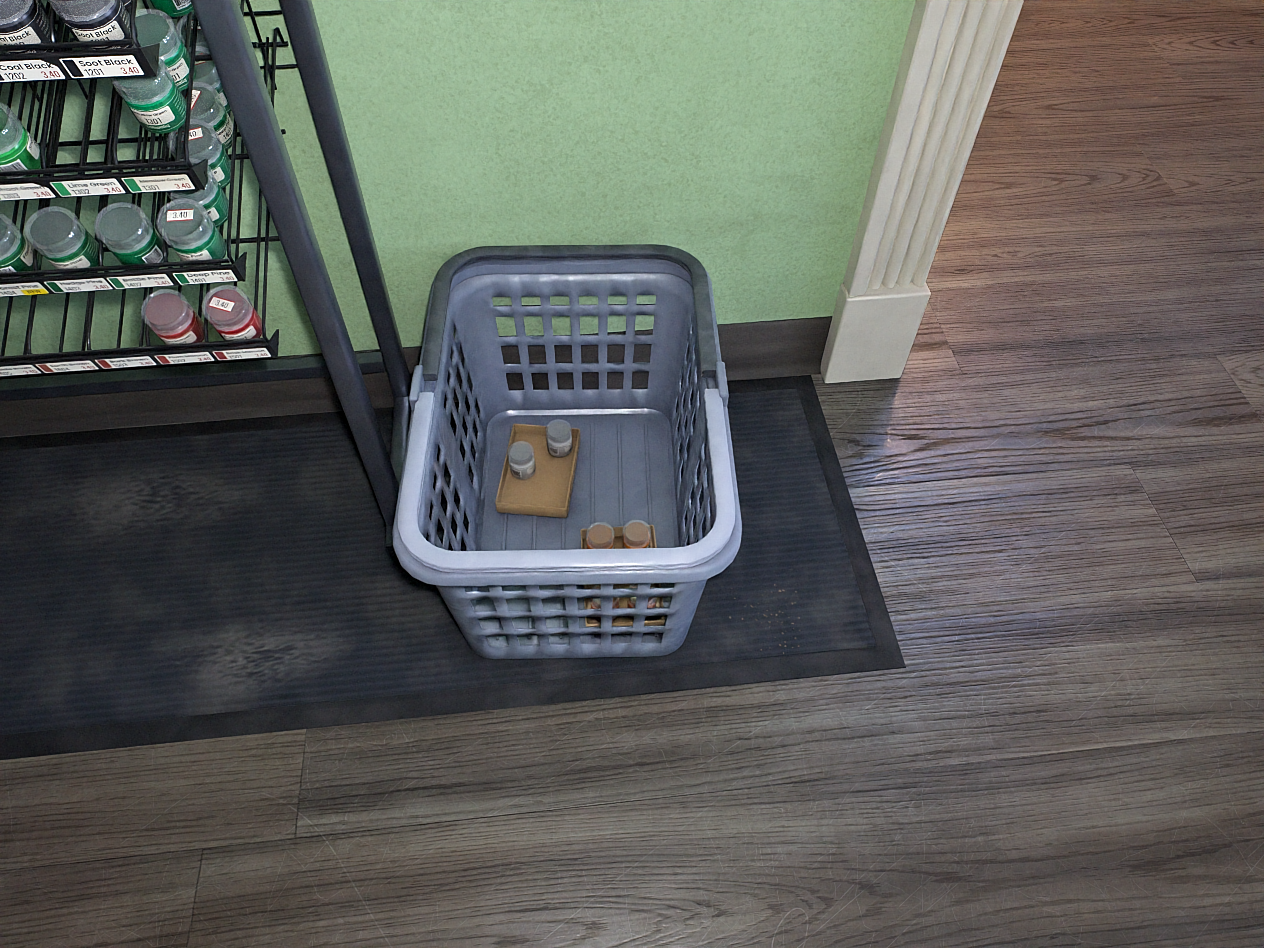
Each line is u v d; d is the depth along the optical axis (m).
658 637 1.028
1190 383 1.287
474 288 1.076
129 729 0.962
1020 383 1.284
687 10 0.873
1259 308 1.384
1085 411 1.253
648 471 1.171
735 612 1.051
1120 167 1.608
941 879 0.879
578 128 0.959
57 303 1.064
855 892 0.871
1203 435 1.227
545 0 0.850
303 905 0.861
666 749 0.956
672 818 0.913
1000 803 0.924
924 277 1.157
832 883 0.876
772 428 1.223
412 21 0.852
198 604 1.053
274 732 0.965
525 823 0.909
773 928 0.852
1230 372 1.300
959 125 0.987
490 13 0.854
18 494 1.147
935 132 0.991
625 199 1.037
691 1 0.866
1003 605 1.065
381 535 1.113
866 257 1.109
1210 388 1.281
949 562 1.101
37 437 1.209
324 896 0.866
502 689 0.992
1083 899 0.869
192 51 0.592
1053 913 0.861
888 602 1.066
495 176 0.994
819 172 1.037
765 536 1.116
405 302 1.121
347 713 0.975
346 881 0.874
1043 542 1.119
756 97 0.954
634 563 0.789
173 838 0.898
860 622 1.044
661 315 1.116
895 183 1.028
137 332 1.111
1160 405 1.260
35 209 0.964
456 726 0.970
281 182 0.688
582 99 0.934
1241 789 0.934
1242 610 1.063
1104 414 1.250
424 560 0.790
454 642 1.025
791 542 1.111
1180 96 1.755
